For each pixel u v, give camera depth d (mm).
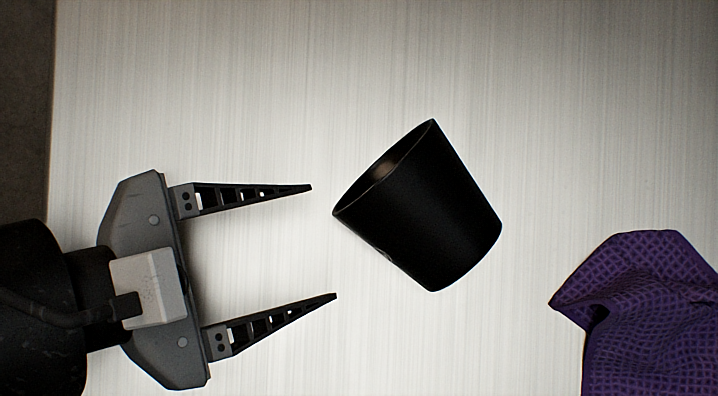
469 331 780
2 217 1680
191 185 657
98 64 785
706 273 779
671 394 765
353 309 780
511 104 786
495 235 725
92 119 784
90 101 784
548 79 787
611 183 785
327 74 786
